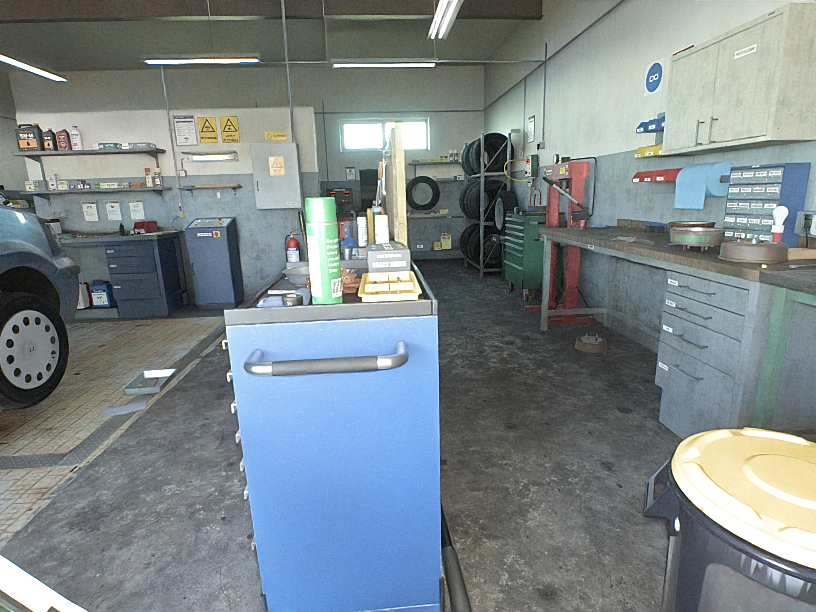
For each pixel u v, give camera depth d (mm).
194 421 2479
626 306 3687
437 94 7841
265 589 1062
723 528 873
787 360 1750
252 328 908
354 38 6268
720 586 906
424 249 7964
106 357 3561
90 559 1519
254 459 978
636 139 3426
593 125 4081
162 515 1732
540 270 4856
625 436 2202
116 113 4814
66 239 4469
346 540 1048
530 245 4781
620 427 2285
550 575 1410
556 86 4841
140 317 4792
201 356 3524
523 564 1459
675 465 1036
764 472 964
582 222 3818
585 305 4423
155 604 1342
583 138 4288
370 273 1284
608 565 1440
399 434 994
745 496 903
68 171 4908
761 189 2152
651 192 3271
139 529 1658
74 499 1836
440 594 1104
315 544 1044
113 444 2257
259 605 1333
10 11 4661
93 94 7371
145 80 7391
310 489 1008
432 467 1021
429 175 8159
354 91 7714
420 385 970
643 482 1848
